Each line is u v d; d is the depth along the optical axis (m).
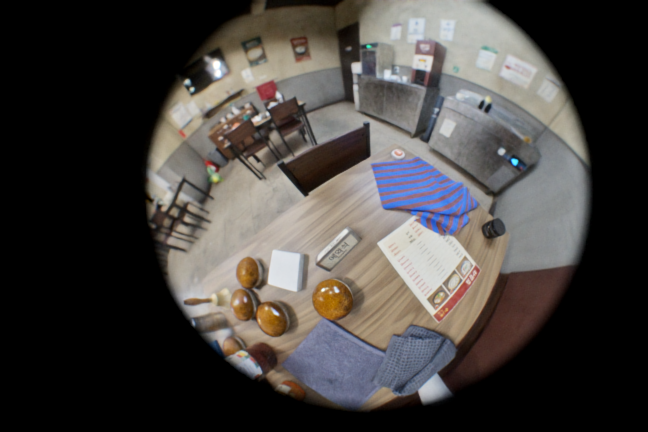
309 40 1.338
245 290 0.180
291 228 0.324
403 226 0.325
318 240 0.307
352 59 1.893
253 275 0.199
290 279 0.222
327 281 0.219
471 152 1.071
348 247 0.284
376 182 0.417
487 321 0.224
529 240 0.343
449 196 0.372
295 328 0.161
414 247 0.290
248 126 0.818
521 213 0.532
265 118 1.009
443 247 0.283
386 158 0.491
